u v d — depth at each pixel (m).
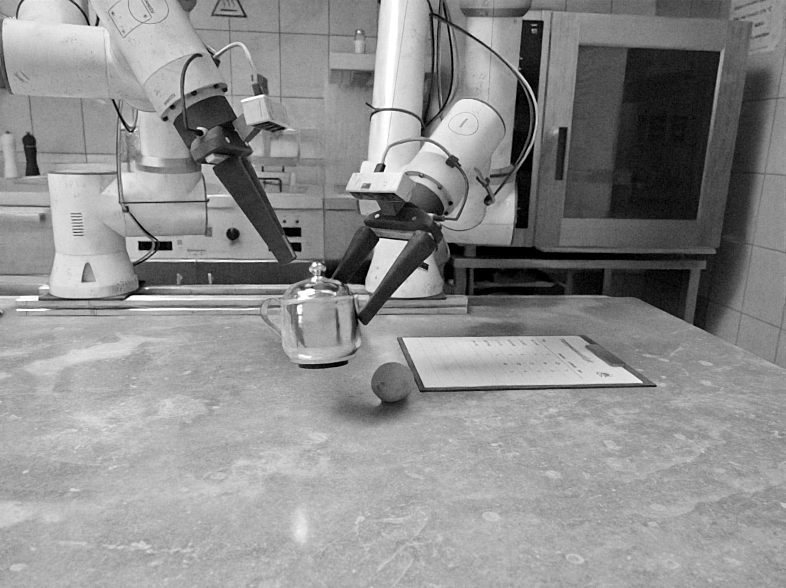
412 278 1.119
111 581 0.432
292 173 2.510
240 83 2.534
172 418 0.689
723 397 0.789
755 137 2.170
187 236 1.918
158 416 0.693
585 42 1.869
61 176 1.025
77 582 0.430
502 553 0.473
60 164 2.500
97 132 2.522
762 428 0.702
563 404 0.754
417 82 0.904
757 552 0.482
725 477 0.593
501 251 2.221
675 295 2.663
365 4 2.511
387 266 1.128
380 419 0.700
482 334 1.032
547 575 0.449
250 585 0.431
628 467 0.607
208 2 2.450
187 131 0.584
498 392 0.787
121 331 0.998
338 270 0.743
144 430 0.658
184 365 0.853
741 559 0.473
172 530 0.490
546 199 1.973
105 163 2.554
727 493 0.565
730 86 1.947
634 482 0.579
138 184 1.077
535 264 2.076
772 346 2.088
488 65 0.986
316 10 2.497
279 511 0.519
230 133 0.650
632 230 2.028
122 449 0.617
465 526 0.505
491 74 0.991
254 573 0.443
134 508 0.518
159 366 0.847
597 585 0.440
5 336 0.958
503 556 0.469
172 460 0.598
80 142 2.525
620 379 0.831
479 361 0.887
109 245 1.076
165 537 0.481
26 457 0.596
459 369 0.853
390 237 0.771
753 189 2.180
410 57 0.901
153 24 0.605
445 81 2.181
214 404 0.728
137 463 0.591
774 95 2.079
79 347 0.916
